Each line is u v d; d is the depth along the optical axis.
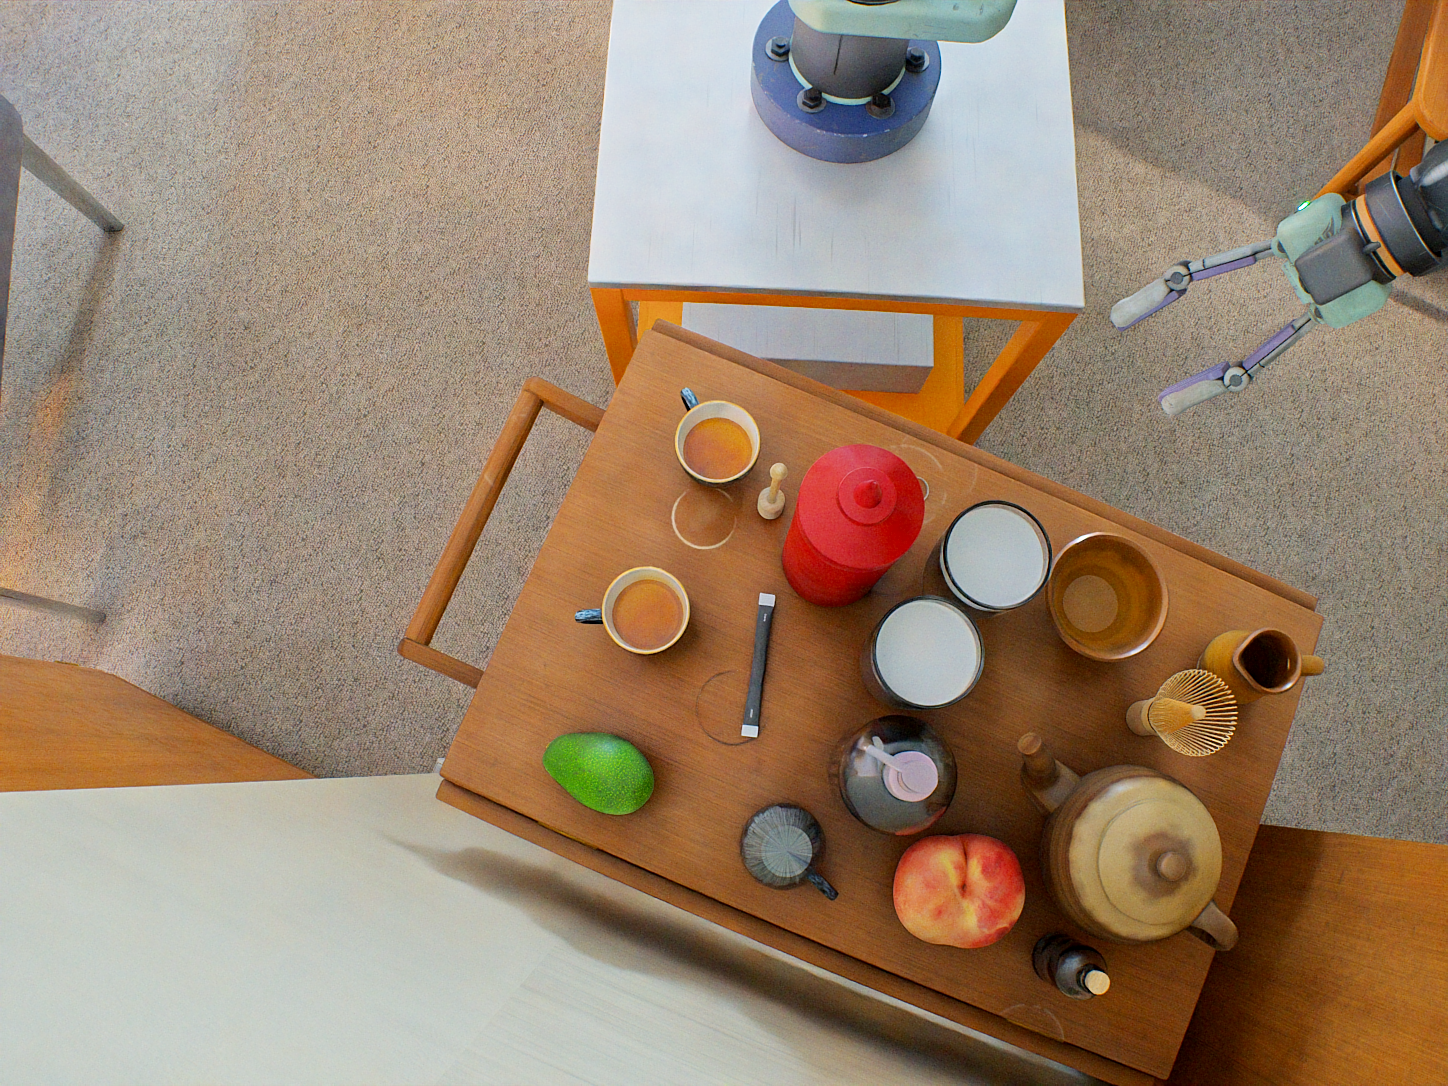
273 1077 0.355
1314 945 0.790
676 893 0.816
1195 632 0.839
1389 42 1.743
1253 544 1.572
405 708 1.510
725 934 1.109
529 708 0.821
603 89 1.693
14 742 0.870
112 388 1.591
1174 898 0.686
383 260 1.633
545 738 0.817
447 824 1.043
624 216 0.920
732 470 0.827
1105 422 1.602
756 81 0.903
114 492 1.561
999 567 0.726
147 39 1.706
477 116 1.681
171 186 1.655
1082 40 1.727
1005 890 0.727
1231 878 0.804
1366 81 1.727
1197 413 1.608
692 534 0.847
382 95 1.687
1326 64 1.731
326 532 1.554
